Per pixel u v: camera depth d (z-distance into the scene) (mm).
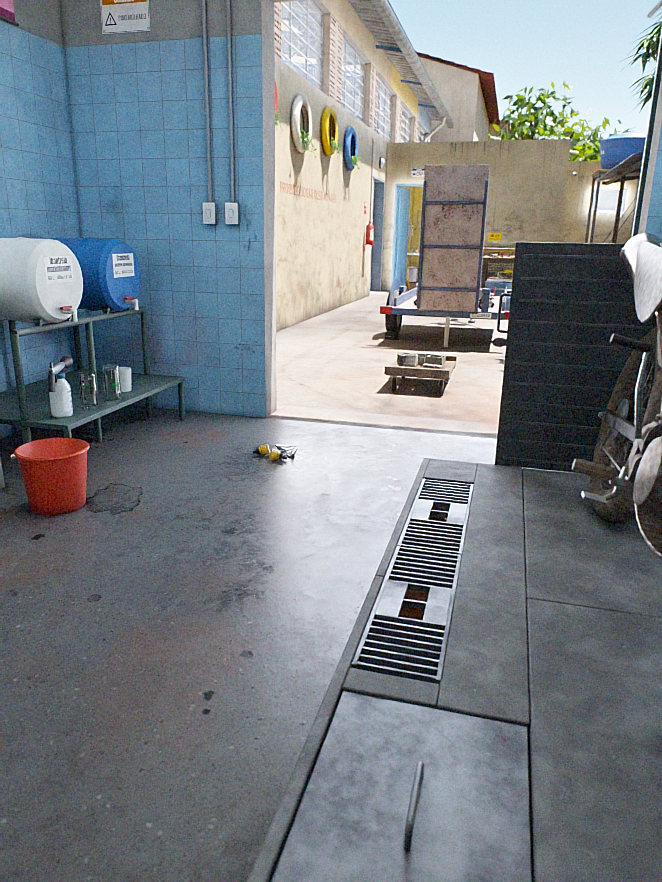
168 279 3993
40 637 1838
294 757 1430
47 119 3696
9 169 3457
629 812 1065
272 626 1907
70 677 1675
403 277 14291
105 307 3510
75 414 3091
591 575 1816
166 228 3906
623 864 976
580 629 1563
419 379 5252
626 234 15566
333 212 9613
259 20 3447
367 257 12138
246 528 2540
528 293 2412
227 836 1239
